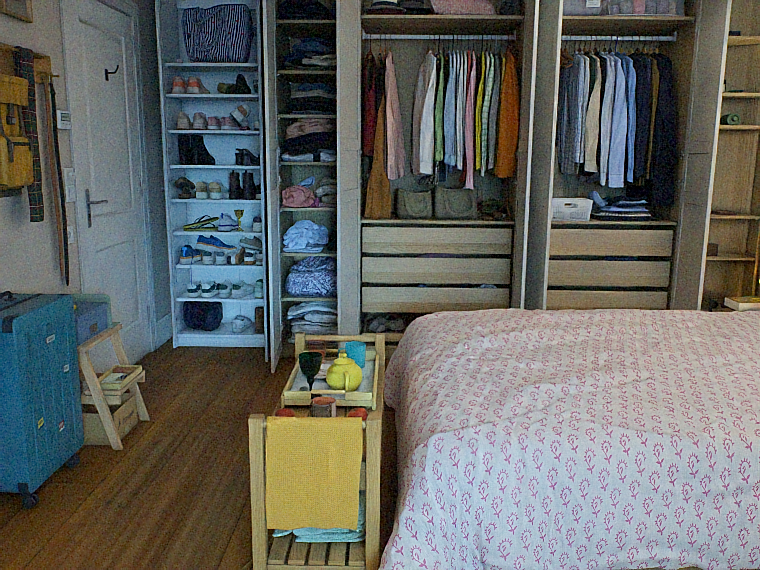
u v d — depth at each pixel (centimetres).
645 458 186.4
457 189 429.6
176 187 459.9
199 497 263.6
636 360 250.8
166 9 435.7
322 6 409.3
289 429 191.0
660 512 184.4
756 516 183.7
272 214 389.9
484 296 435.6
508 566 182.3
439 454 191.0
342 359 240.9
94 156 366.3
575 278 432.4
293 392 230.6
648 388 223.2
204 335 465.1
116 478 278.3
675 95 428.2
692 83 402.6
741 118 429.6
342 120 370.8
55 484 272.9
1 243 279.3
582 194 476.2
